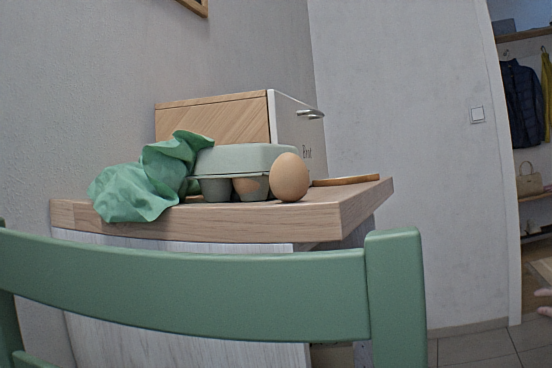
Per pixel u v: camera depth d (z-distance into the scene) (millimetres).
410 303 202
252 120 699
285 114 740
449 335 1585
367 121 1992
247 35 1351
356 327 208
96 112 633
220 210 417
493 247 1671
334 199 414
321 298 218
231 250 402
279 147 542
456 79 1928
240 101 713
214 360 370
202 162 498
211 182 489
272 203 432
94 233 451
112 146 654
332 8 2185
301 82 1869
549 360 1061
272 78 1513
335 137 2013
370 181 787
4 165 426
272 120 690
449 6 2025
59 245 256
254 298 224
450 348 1450
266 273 229
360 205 493
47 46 548
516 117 3278
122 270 243
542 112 3192
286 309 219
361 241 906
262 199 480
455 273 1685
